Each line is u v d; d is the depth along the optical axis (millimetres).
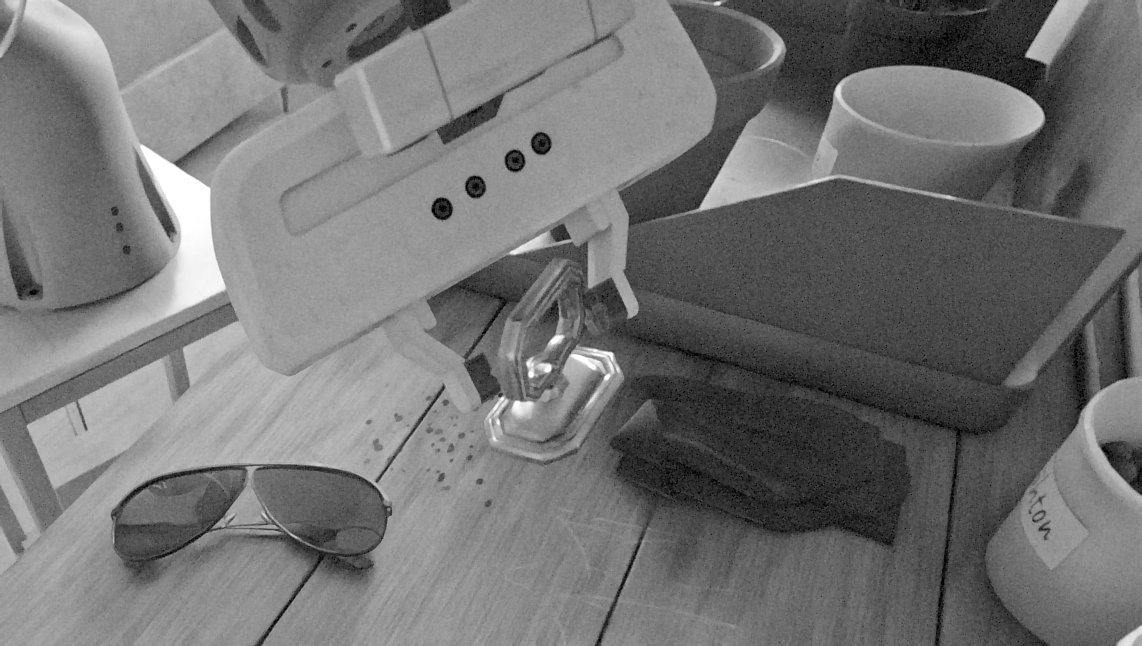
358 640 370
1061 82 604
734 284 449
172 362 1238
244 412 469
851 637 364
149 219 786
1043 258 371
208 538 410
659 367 487
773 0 732
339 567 396
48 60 655
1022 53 677
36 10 649
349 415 466
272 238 278
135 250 778
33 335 748
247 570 396
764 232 422
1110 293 384
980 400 427
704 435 431
